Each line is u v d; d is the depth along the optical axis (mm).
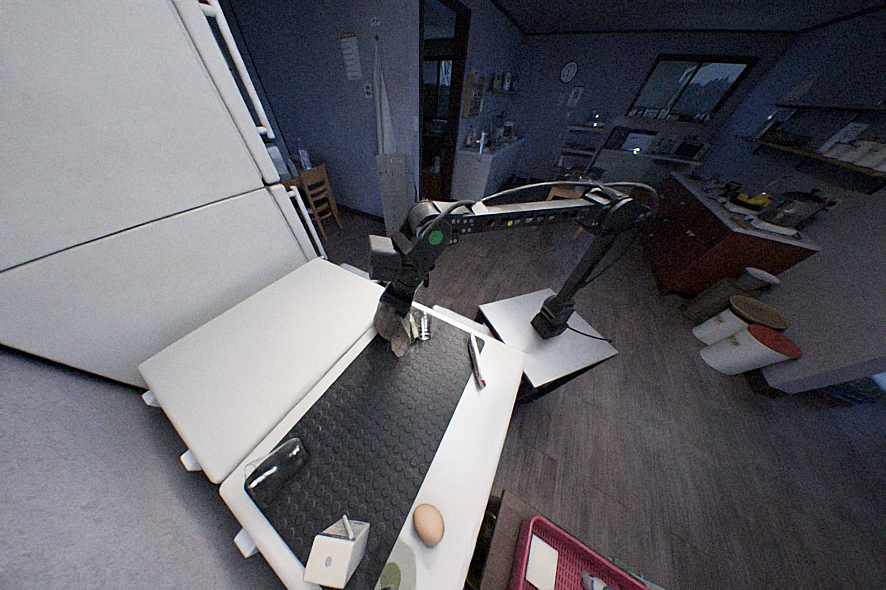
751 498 1009
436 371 494
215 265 589
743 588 806
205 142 473
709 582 821
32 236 335
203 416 414
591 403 1336
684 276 1883
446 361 513
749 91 2625
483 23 2236
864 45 1515
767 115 2211
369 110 2036
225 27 441
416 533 312
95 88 330
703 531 929
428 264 323
